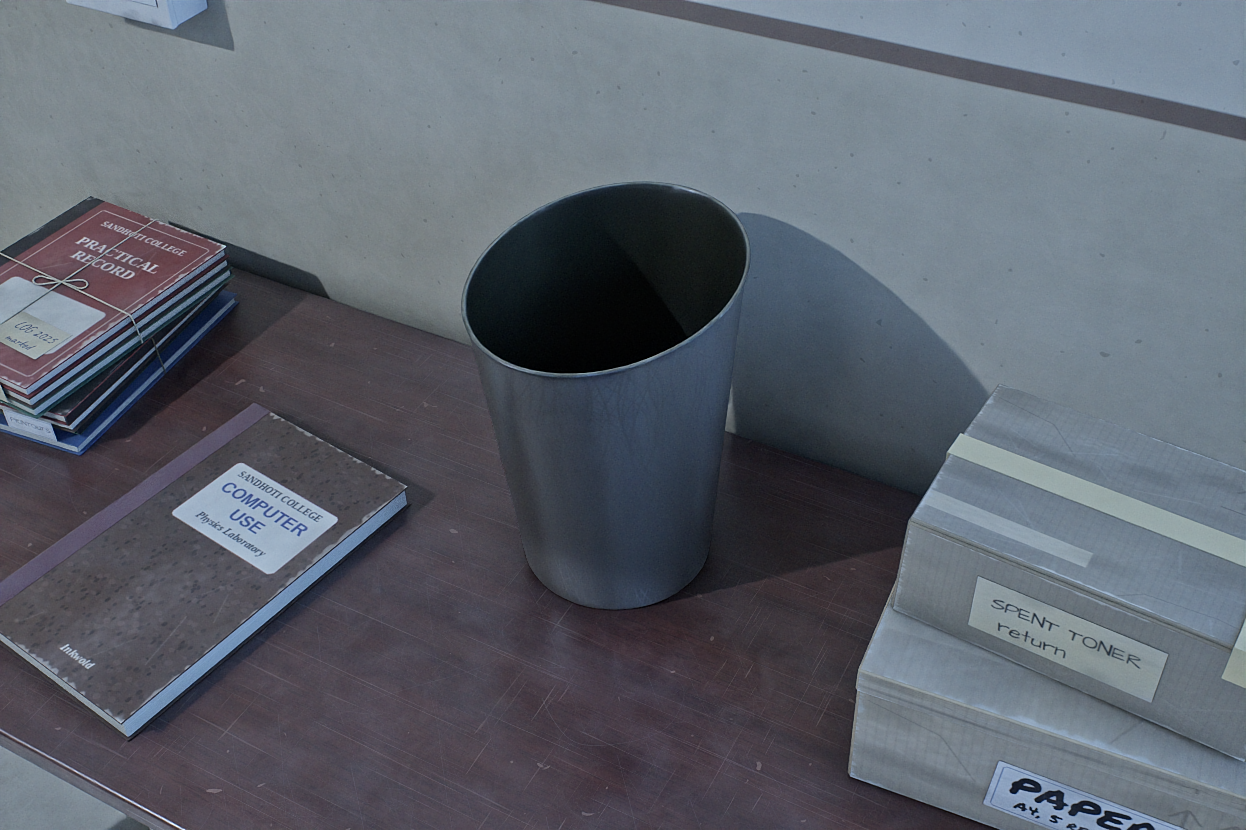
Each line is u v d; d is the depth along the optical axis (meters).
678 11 1.132
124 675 1.121
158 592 1.189
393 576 1.230
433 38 1.275
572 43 1.203
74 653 1.139
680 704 1.118
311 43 1.354
